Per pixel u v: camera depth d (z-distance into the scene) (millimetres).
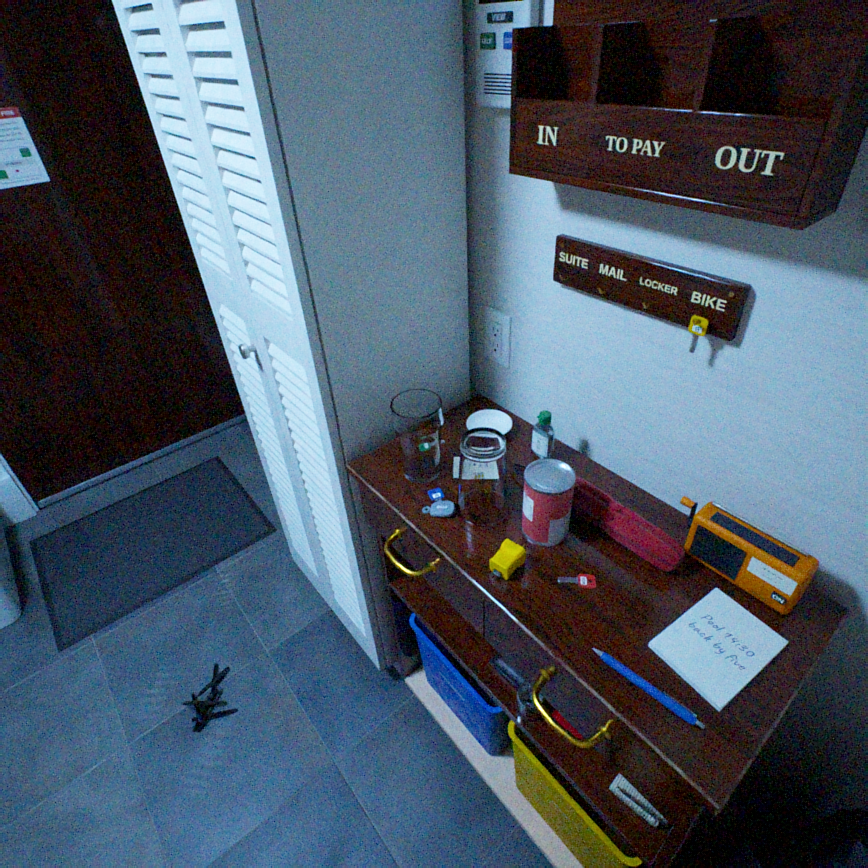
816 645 675
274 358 1062
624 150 627
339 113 746
